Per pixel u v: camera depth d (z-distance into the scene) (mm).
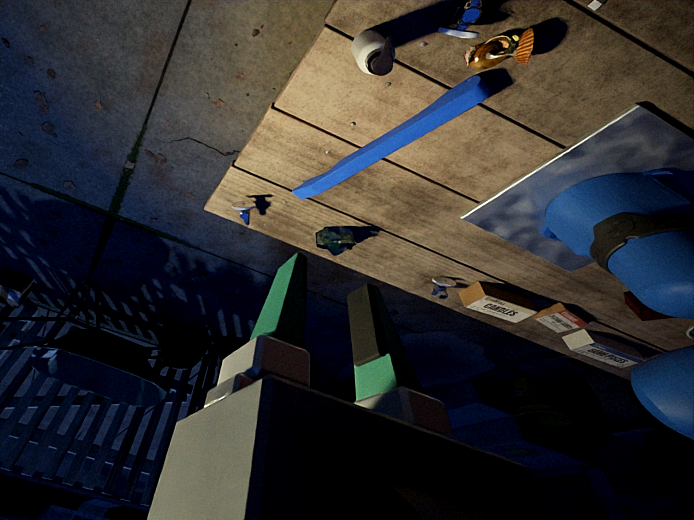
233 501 53
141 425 4870
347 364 2693
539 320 802
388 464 62
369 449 62
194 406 2584
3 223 2169
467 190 624
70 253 2274
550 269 719
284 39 1192
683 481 1664
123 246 2131
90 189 1840
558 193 587
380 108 549
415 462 64
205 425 76
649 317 701
